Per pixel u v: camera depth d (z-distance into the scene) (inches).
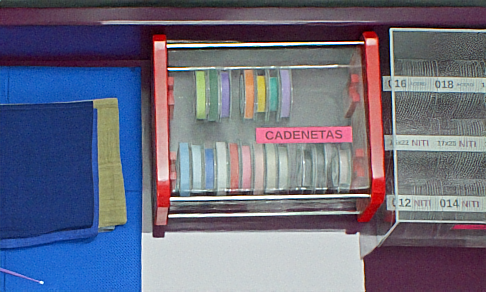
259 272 54.87
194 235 55.20
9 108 55.78
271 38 54.65
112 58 56.65
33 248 54.95
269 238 55.22
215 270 54.86
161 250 55.03
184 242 55.12
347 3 53.93
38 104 55.81
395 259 55.09
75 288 54.59
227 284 54.73
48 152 55.21
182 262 54.92
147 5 53.96
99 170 55.32
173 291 54.63
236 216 55.41
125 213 54.76
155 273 54.80
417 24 53.40
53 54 56.16
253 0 53.57
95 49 55.66
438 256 55.14
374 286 54.81
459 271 55.01
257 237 55.22
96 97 56.53
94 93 56.57
